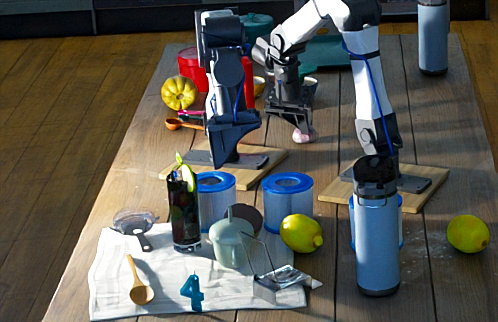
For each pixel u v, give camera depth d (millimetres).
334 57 3714
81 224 4696
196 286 2315
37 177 5153
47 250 4506
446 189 2784
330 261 2498
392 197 2275
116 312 2357
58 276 4309
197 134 3201
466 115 3204
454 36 3845
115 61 6561
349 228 2633
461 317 2256
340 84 3498
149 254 2578
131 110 5836
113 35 7018
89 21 7053
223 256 2465
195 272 2491
